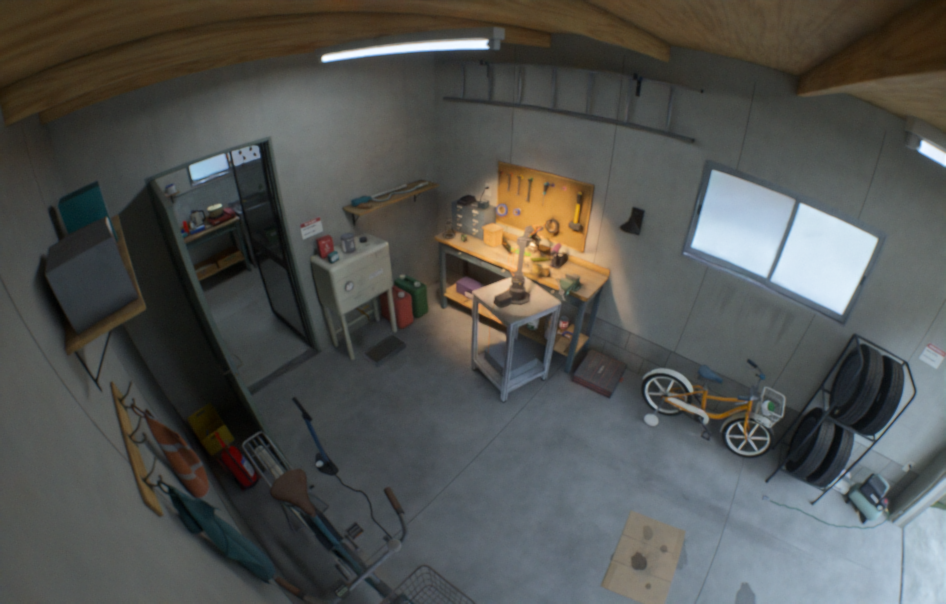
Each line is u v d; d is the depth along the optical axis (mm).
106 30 274
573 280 2873
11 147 563
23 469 268
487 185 3514
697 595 1720
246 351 3544
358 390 3199
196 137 1955
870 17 310
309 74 2373
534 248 3388
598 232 3006
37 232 718
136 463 780
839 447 1801
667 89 2110
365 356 3491
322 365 3430
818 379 2158
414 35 1355
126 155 1629
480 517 2304
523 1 834
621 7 1041
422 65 3111
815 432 1956
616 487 2443
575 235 3137
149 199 1862
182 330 2367
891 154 1265
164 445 1115
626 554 2026
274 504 2280
